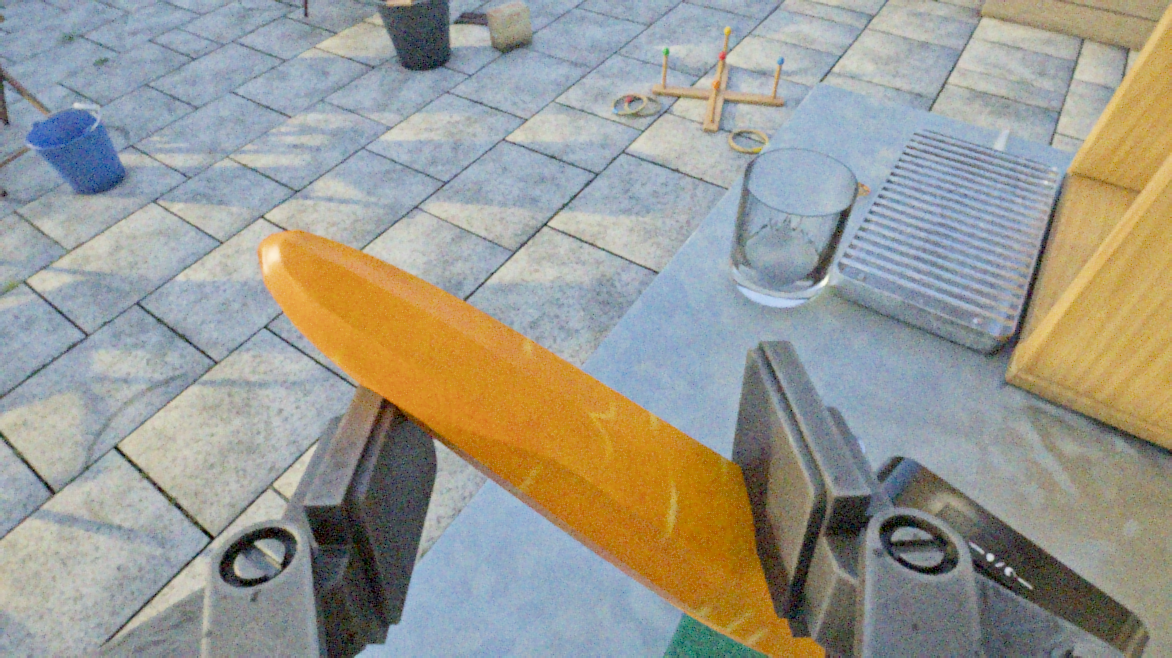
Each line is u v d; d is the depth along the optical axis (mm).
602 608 353
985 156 584
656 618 348
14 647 1161
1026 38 2534
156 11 3098
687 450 115
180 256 1872
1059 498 381
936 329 460
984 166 558
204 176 2136
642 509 105
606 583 361
